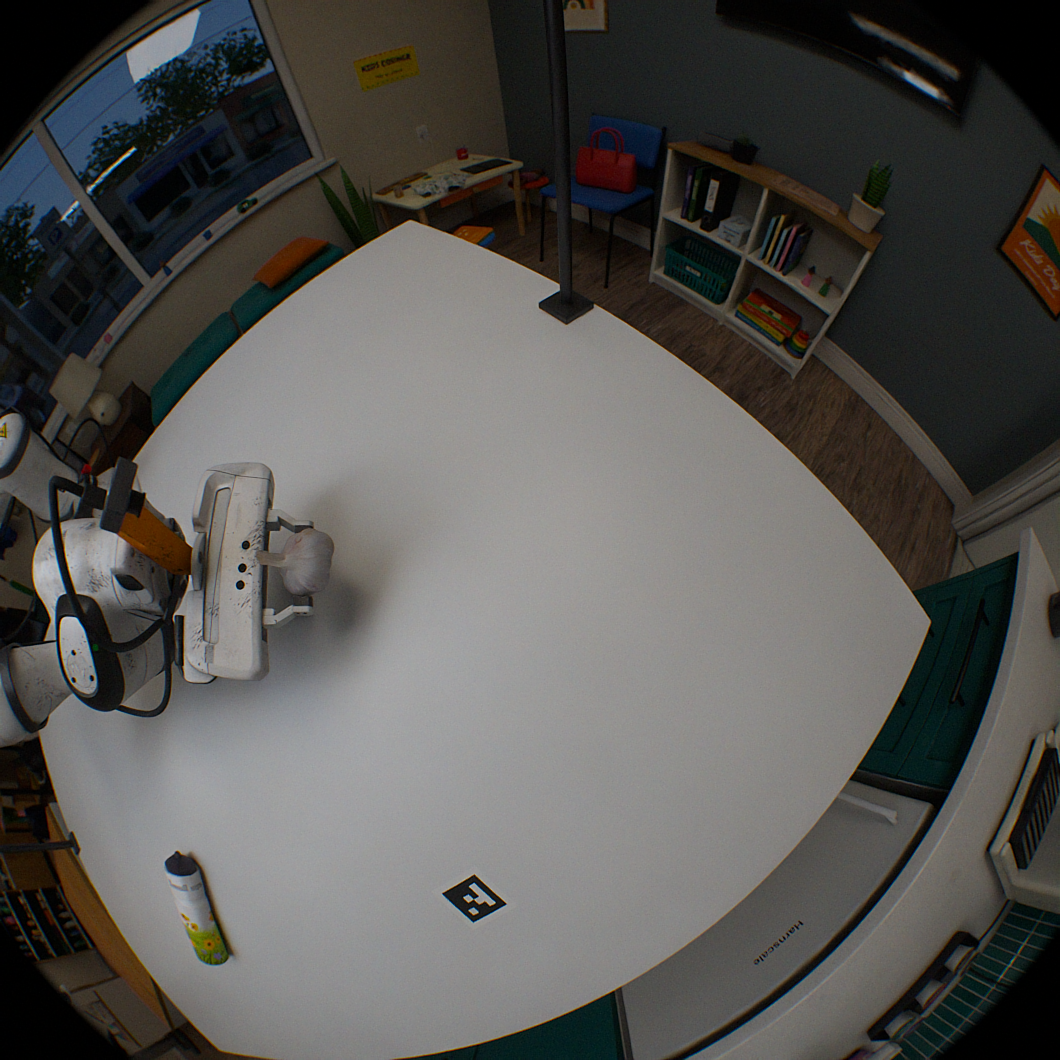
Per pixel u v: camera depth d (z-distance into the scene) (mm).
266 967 213
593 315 495
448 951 251
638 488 404
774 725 313
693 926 244
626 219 1675
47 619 950
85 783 294
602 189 1279
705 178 1004
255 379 529
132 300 861
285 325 571
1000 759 156
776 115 623
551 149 1514
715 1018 168
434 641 370
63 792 270
